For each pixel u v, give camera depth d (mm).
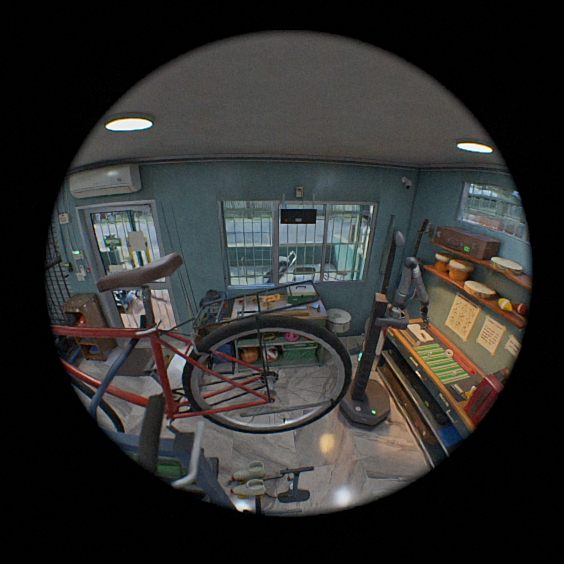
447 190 2084
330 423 2099
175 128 1084
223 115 917
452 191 2019
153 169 2158
